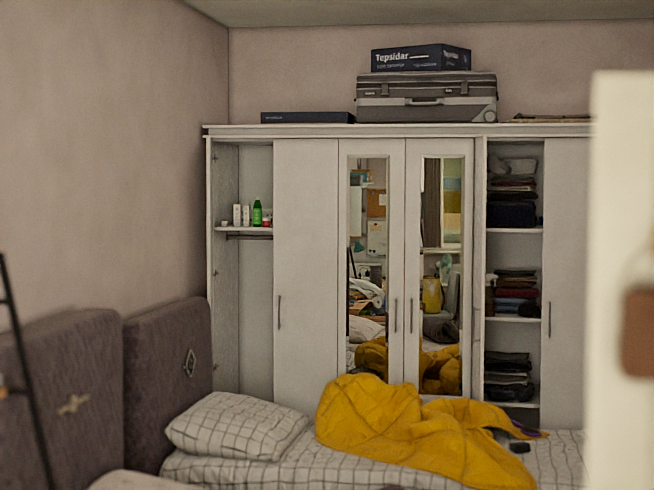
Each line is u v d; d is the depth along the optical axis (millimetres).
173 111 5003
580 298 5174
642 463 1787
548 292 5200
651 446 1788
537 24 5713
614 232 1773
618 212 1769
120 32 4277
